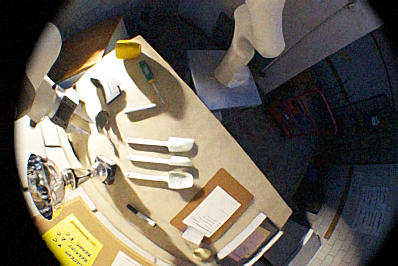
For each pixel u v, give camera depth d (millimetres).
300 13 484
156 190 355
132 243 234
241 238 389
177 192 377
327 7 263
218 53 614
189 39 1457
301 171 1825
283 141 1728
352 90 1396
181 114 417
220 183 425
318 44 620
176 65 1348
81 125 275
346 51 1016
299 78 1649
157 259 249
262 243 446
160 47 1303
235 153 462
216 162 434
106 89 315
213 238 382
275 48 263
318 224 1184
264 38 251
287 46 845
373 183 655
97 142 300
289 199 1662
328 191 1516
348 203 945
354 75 1162
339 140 1455
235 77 533
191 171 403
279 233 453
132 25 1057
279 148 1682
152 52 404
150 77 374
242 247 407
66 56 268
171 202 364
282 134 1693
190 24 1507
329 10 271
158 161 364
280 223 499
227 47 1413
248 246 416
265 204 479
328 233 878
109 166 277
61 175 80
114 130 331
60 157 165
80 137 269
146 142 360
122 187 314
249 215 447
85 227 117
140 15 942
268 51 280
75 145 254
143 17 1065
